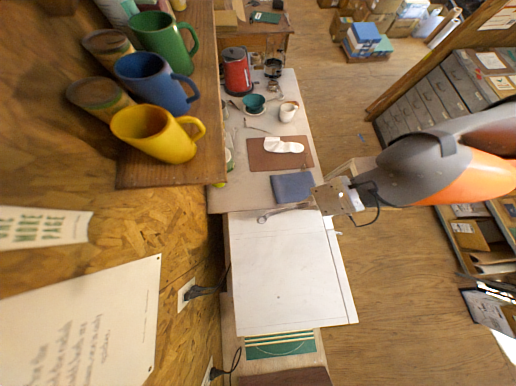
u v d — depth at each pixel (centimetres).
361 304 141.7
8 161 16.7
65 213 20.7
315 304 47.3
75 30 25.6
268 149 85.5
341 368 128.1
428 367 129.3
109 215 27.0
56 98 21.7
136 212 33.0
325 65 230.1
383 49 220.3
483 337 136.0
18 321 15.8
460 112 114.7
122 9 28.5
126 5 28.4
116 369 24.6
